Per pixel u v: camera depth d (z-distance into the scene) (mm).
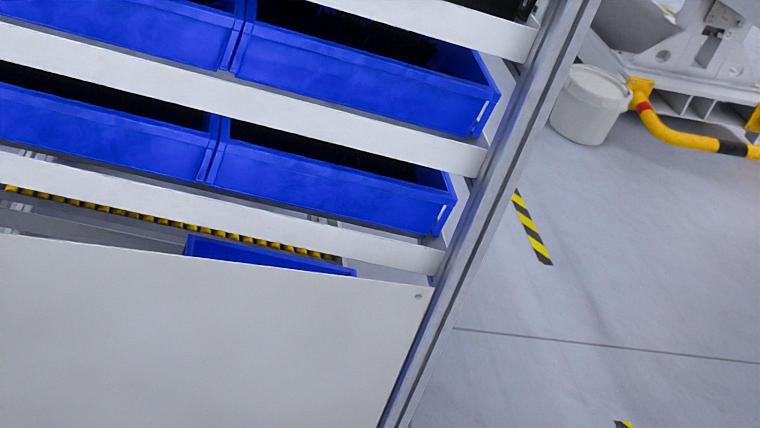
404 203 1050
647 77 3310
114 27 888
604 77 3240
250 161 995
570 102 3105
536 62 866
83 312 978
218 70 955
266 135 1108
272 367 1055
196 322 1002
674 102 3425
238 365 1048
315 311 1009
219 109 894
